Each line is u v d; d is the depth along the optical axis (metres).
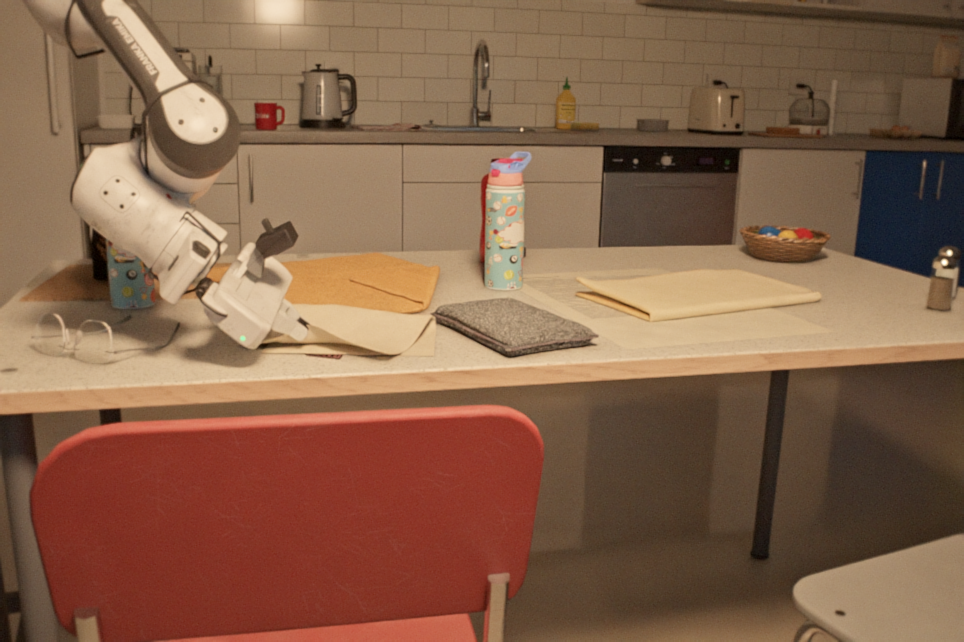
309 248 3.351
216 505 0.687
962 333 1.287
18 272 3.063
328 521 0.713
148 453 0.658
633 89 4.105
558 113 3.904
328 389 1.039
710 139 3.595
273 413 3.040
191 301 1.372
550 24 3.941
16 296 1.380
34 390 0.960
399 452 0.702
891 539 2.247
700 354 1.152
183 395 0.999
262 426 0.670
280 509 0.700
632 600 1.958
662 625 1.865
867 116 4.434
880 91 4.419
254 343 1.024
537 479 0.739
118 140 3.060
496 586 0.759
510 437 0.717
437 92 3.893
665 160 3.594
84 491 0.660
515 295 1.462
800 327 1.298
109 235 1.034
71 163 3.022
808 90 4.321
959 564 1.194
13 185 2.993
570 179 3.534
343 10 3.717
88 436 0.645
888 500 2.470
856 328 1.301
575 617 1.890
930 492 2.524
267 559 0.716
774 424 2.060
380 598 0.754
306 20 3.691
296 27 3.688
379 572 0.743
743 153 3.689
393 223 3.405
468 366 1.079
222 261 1.692
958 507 2.430
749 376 3.564
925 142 3.845
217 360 1.079
